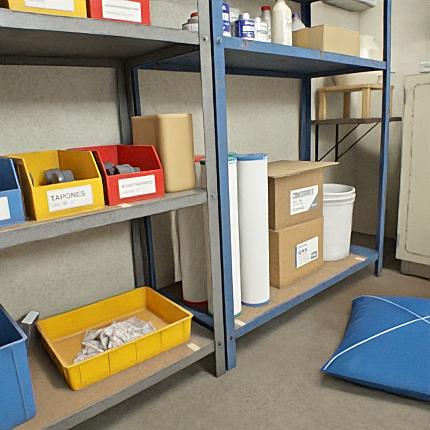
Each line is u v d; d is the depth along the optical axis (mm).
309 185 1476
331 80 2098
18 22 657
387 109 1612
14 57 1029
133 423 965
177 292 1435
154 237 1464
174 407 1019
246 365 1185
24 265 1159
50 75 1131
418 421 919
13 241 707
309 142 1954
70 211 804
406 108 1614
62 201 788
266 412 987
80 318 1175
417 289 1632
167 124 958
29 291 1179
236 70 1583
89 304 1195
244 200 1220
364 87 1788
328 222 1637
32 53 1027
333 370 1044
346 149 2300
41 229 739
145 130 1022
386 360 1020
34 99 1111
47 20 689
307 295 1402
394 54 2093
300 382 1096
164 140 965
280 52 1123
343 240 1678
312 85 1990
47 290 1217
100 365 940
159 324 1207
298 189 1438
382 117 1653
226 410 1001
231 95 1625
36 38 859
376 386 1000
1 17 638
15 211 740
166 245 1507
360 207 2429
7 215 729
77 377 905
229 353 1152
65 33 837
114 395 903
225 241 1075
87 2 783
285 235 1400
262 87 1744
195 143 1532
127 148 1060
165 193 1003
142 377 961
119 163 1114
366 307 1279
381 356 1032
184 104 1471
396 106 2144
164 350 1062
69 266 1256
